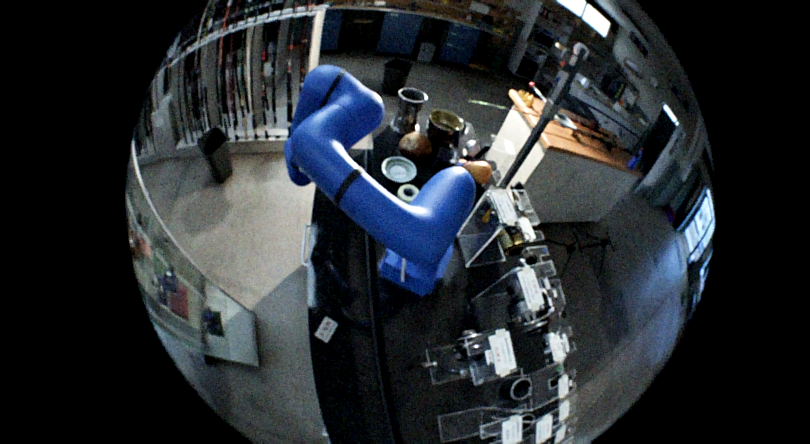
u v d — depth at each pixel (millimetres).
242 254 1371
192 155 1637
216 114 1691
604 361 1380
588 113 2327
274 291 1312
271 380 934
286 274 1406
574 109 2030
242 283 1256
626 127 3319
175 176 1447
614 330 1609
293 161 469
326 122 321
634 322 1687
